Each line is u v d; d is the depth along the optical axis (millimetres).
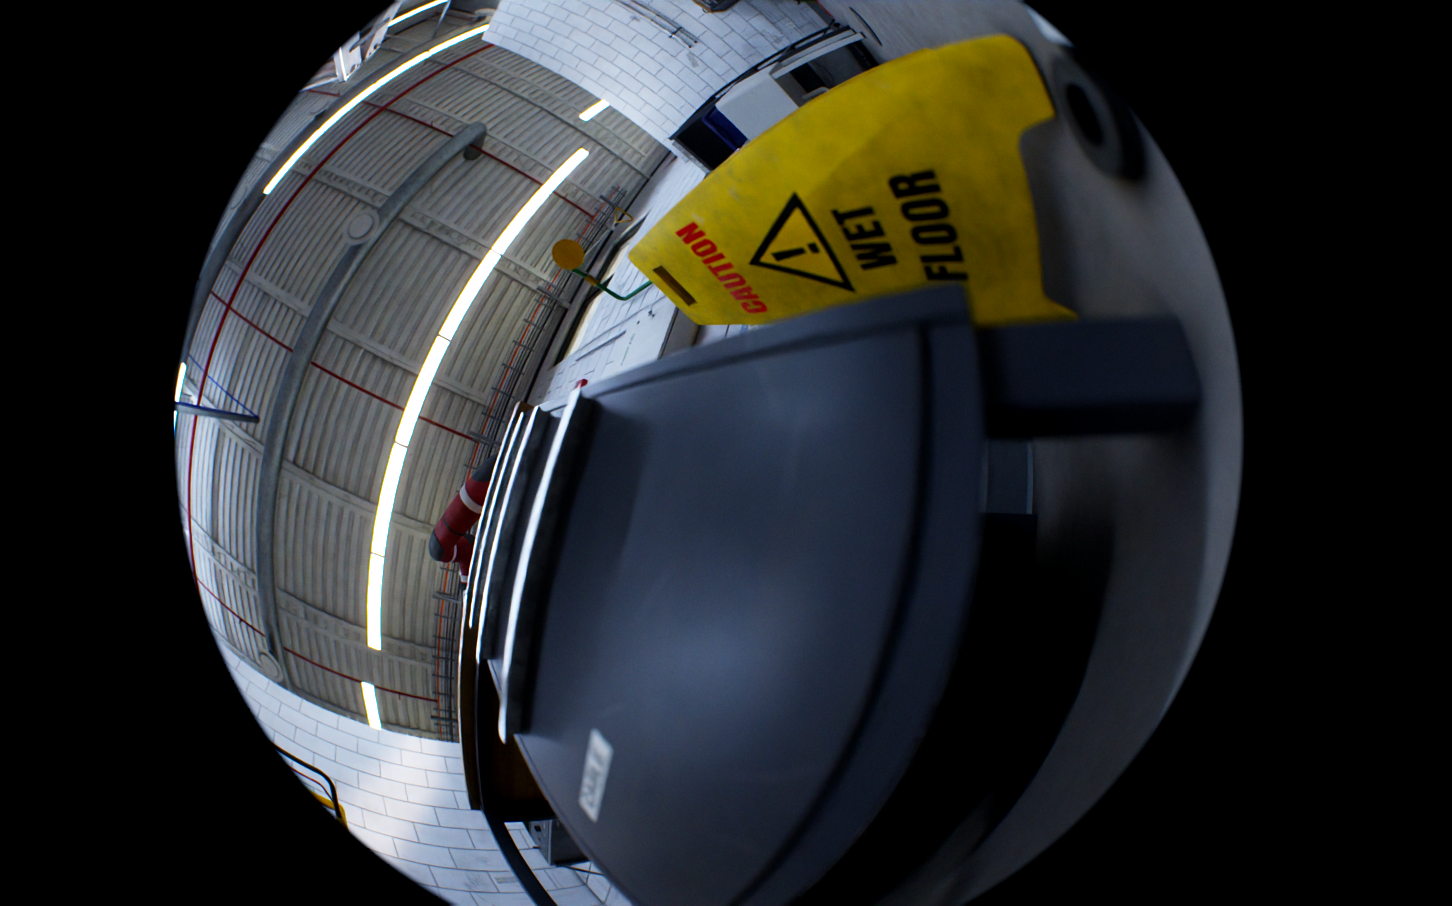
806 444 126
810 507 115
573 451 294
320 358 1979
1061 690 86
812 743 74
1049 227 146
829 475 114
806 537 111
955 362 94
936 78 78
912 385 101
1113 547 87
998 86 52
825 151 189
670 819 83
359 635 2033
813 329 144
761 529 126
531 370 4307
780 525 121
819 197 239
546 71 3429
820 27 1311
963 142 110
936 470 89
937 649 67
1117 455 97
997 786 80
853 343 126
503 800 370
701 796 84
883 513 95
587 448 281
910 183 171
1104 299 89
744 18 1393
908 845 147
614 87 2485
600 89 2502
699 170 2914
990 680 323
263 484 984
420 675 2571
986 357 98
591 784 124
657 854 70
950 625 67
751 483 139
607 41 1738
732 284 451
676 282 583
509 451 468
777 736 83
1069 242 116
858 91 122
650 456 202
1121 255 50
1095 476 135
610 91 2551
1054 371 74
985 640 370
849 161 186
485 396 3444
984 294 210
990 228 154
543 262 4287
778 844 52
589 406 306
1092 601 97
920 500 89
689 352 215
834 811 54
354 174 1594
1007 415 93
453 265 3323
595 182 4809
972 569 70
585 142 4526
